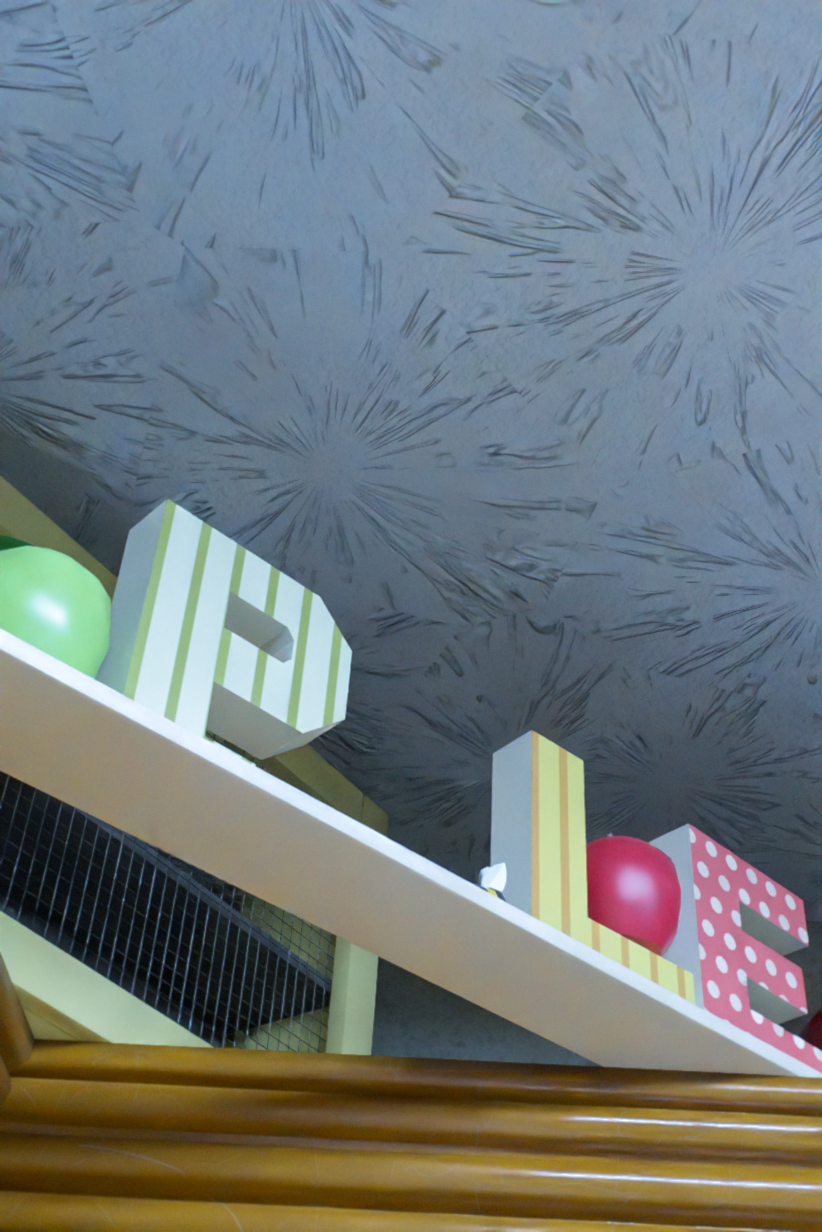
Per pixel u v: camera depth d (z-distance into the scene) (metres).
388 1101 0.642
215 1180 0.638
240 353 0.737
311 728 0.562
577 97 0.629
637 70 0.619
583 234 0.678
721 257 0.683
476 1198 0.636
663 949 0.643
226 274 0.703
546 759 0.655
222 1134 0.647
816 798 0.984
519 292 0.703
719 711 0.923
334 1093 0.648
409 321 0.718
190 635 0.540
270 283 0.706
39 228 0.690
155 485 0.806
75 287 0.713
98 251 0.697
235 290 0.710
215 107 0.641
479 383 0.744
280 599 0.584
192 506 0.816
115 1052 0.648
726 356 0.724
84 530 0.834
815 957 1.076
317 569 0.848
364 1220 0.636
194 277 0.706
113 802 0.516
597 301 0.704
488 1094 0.646
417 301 0.709
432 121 0.640
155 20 0.613
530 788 0.639
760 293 0.697
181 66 0.628
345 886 0.548
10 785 0.692
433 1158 0.640
